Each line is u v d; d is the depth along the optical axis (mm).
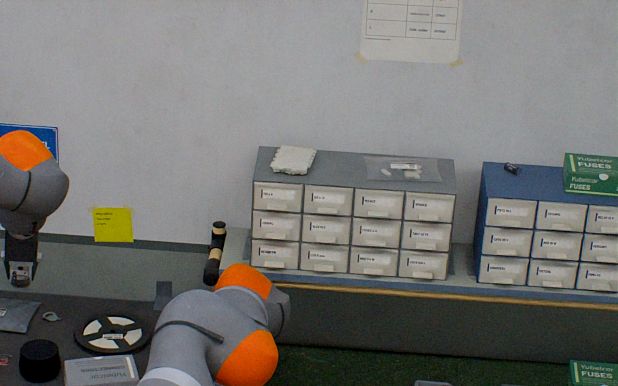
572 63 3050
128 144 3196
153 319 3288
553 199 2986
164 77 3117
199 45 3078
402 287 3076
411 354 3380
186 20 3053
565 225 2999
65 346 3171
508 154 3157
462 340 3385
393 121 3135
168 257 3325
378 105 3120
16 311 3257
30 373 3024
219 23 3052
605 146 3135
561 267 3052
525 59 3052
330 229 3040
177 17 3051
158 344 2482
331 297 3350
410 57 3062
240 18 3045
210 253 3185
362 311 3363
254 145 3181
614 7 2987
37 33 3085
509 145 3146
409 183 3018
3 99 3162
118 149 3203
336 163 3085
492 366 3352
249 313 2688
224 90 3123
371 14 3023
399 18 3023
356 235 3043
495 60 3057
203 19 3050
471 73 3073
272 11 3033
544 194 3005
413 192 3105
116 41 3084
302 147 3105
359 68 3082
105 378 2986
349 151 3175
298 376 3277
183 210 3266
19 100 3161
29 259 2916
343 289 3095
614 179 2987
